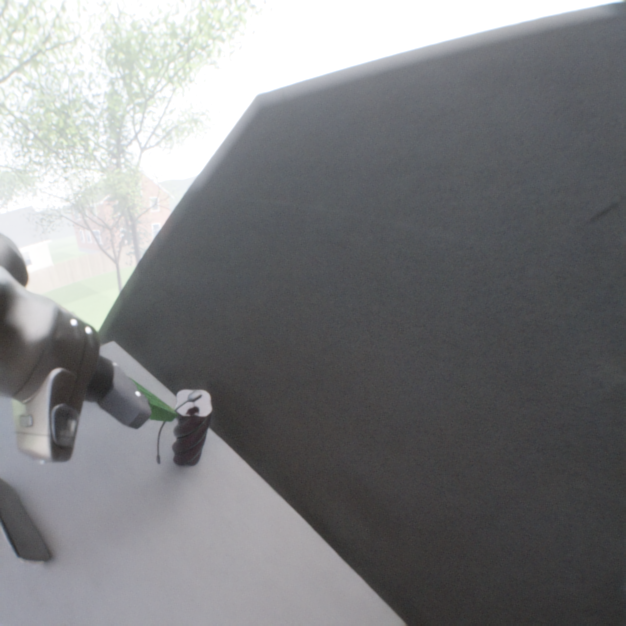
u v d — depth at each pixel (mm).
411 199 533
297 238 928
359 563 612
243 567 335
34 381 141
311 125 810
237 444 1086
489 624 275
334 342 812
